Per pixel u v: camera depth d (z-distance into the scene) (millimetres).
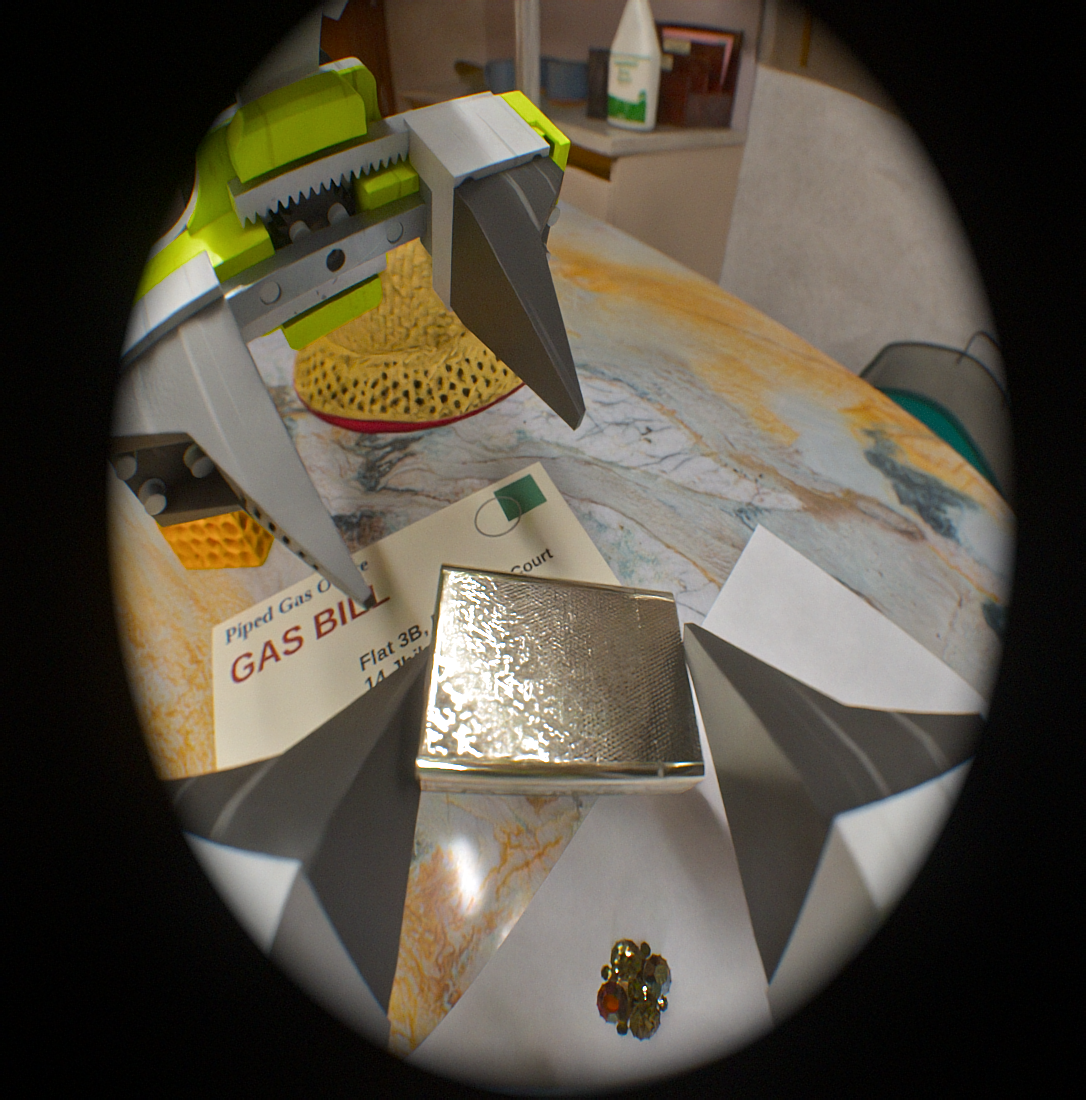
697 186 751
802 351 385
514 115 124
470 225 109
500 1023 120
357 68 98
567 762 84
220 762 162
